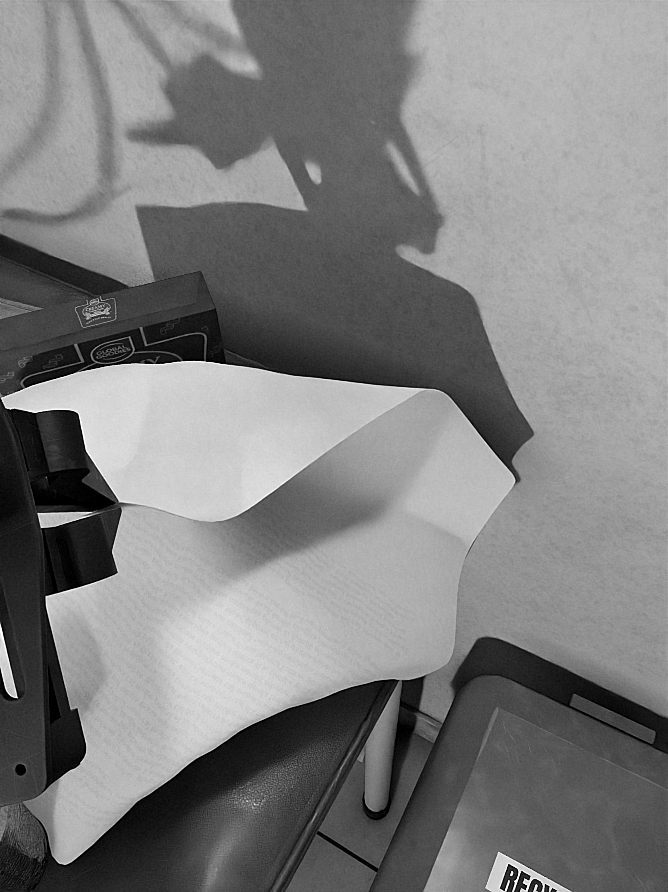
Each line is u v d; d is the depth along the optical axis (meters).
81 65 0.521
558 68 0.363
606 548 0.597
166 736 0.350
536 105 0.380
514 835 0.645
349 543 0.421
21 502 0.195
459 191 0.438
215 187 0.538
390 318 0.540
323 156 0.470
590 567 0.625
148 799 0.403
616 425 0.502
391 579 0.430
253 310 0.615
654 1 0.323
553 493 0.584
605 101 0.362
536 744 0.691
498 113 0.393
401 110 0.421
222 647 0.355
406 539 0.457
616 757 0.684
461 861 0.634
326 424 0.360
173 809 0.400
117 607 0.375
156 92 0.504
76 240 0.675
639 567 0.593
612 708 0.773
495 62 0.376
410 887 0.626
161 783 0.357
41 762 0.190
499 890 0.620
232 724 0.351
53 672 0.208
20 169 0.643
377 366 0.585
